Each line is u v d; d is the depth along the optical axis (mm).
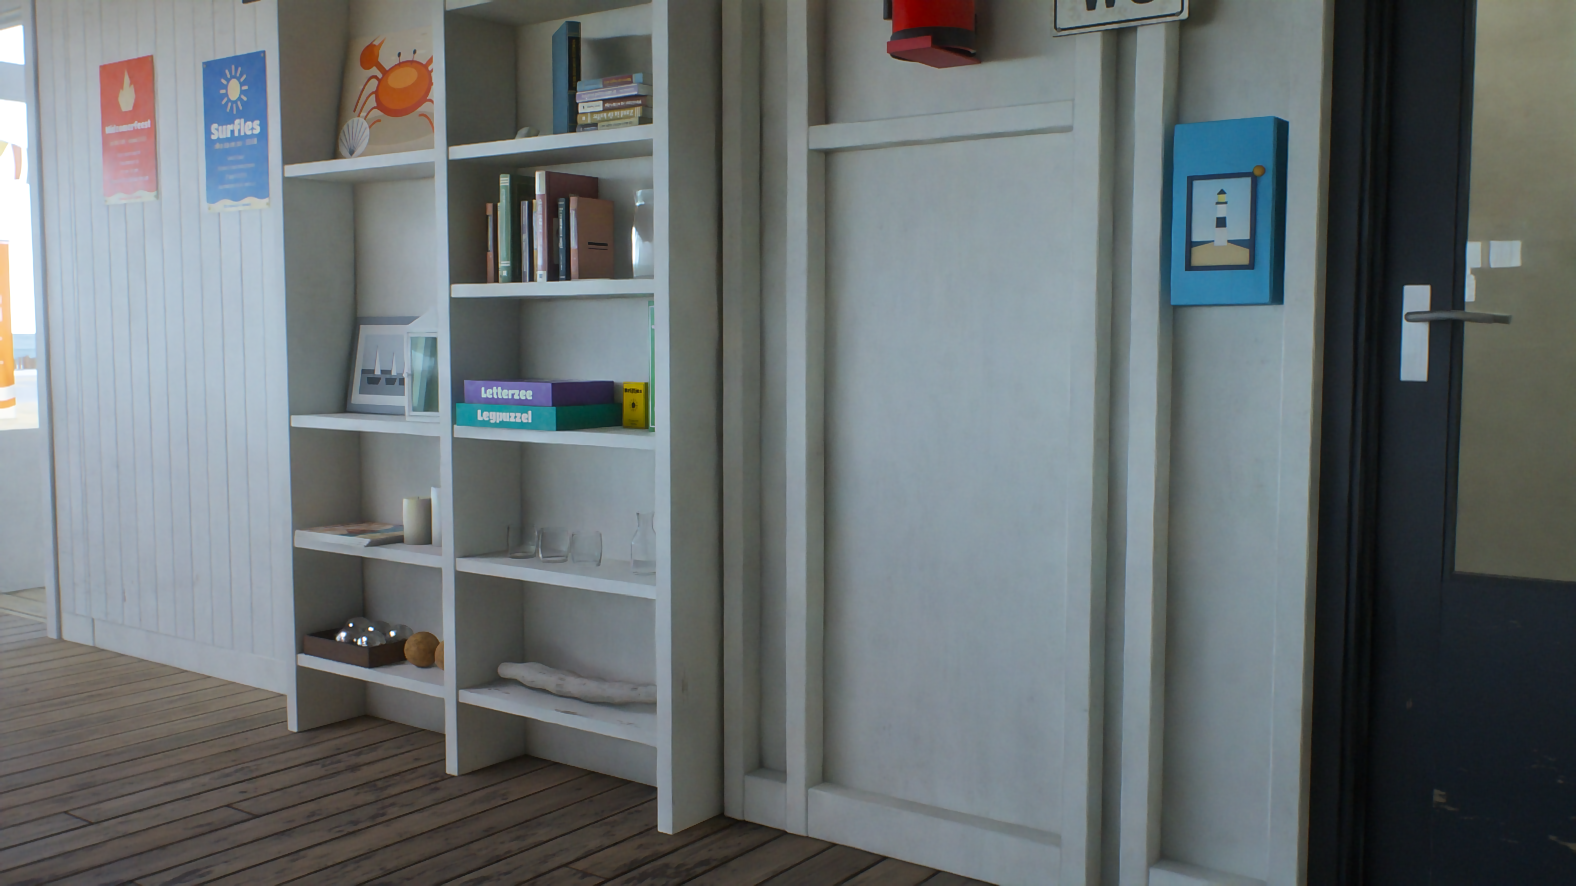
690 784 2870
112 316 4332
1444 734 2221
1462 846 2216
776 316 2856
